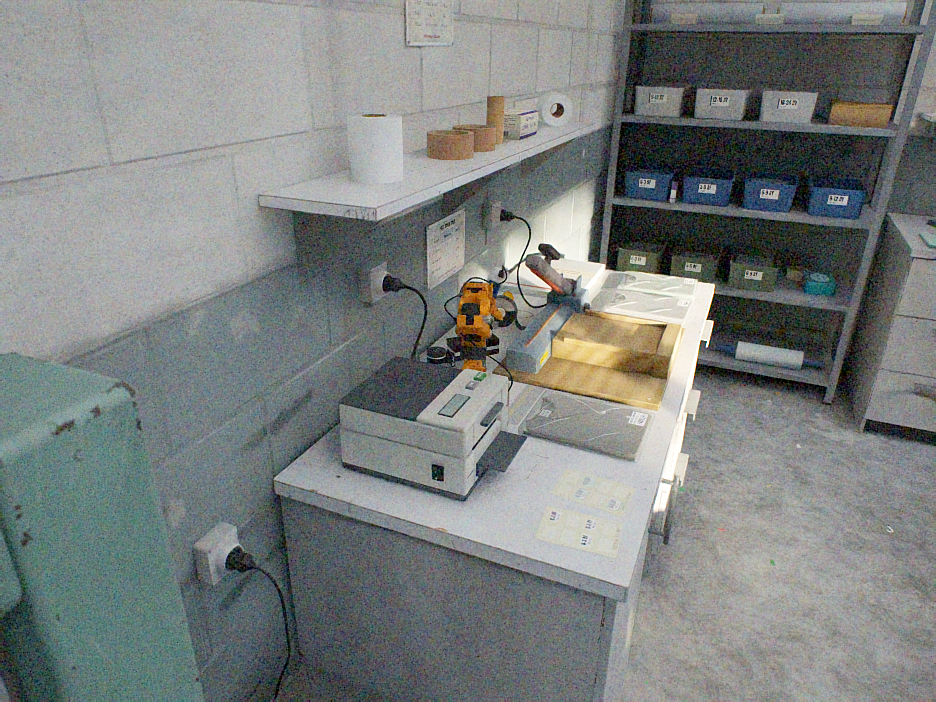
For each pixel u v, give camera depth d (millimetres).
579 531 1035
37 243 708
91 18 719
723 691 1744
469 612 1098
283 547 1249
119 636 361
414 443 1084
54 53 689
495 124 1543
